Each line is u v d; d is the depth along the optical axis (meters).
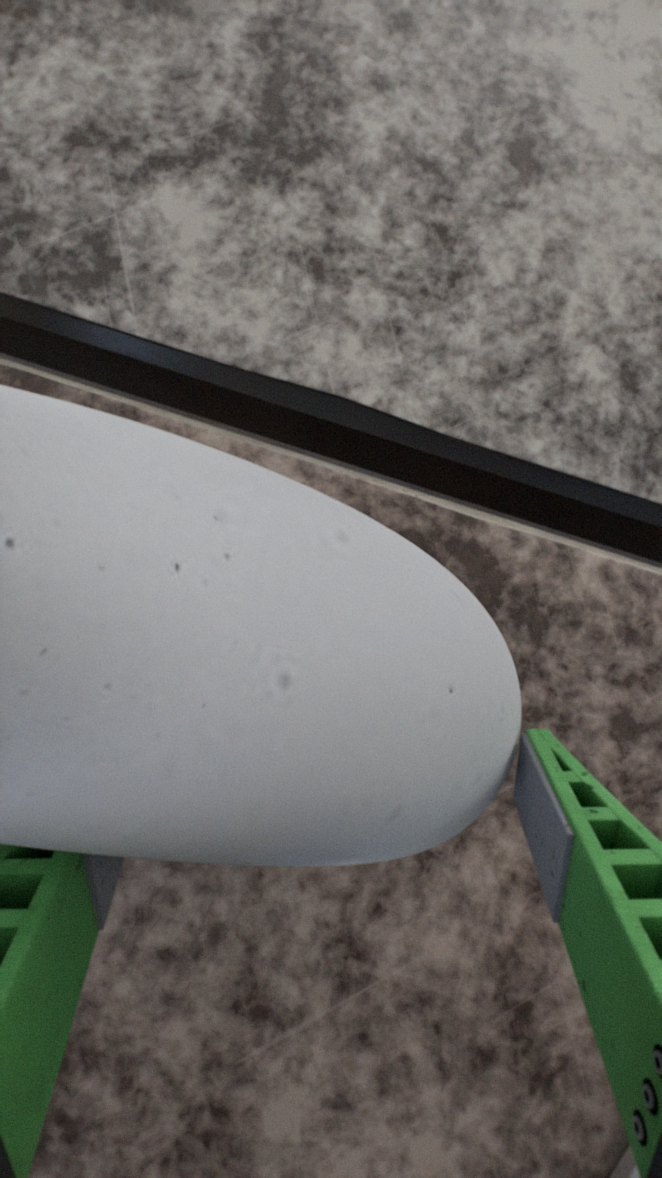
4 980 0.087
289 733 0.087
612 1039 0.097
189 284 0.290
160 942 0.247
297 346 0.288
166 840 0.090
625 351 0.299
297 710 0.087
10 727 0.073
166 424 0.282
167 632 0.078
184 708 0.080
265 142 0.305
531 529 0.292
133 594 0.076
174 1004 0.243
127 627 0.075
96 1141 0.234
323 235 0.299
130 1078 0.238
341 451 0.317
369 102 0.313
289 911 0.252
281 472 0.282
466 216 0.305
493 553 0.282
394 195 0.305
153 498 0.083
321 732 0.089
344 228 0.300
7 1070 0.084
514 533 0.284
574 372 0.295
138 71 0.307
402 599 0.101
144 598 0.077
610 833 0.113
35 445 0.074
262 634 0.084
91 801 0.082
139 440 0.090
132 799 0.083
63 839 0.087
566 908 0.114
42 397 0.093
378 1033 0.246
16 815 0.082
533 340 0.297
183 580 0.080
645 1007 0.086
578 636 0.278
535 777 0.127
